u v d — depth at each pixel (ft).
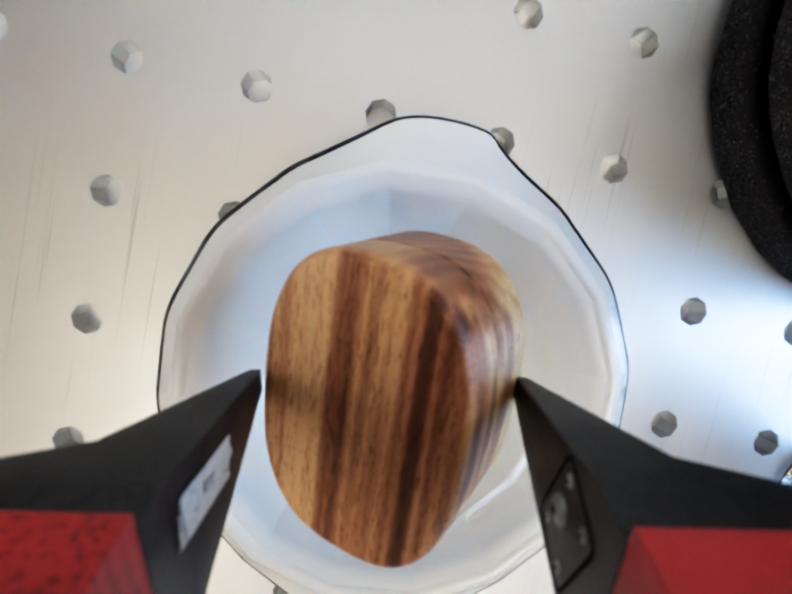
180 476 0.259
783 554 0.205
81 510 0.222
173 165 0.658
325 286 0.362
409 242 0.389
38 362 0.672
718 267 0.725
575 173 0.696
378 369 0.354
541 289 0.606
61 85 0.639
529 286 0.616
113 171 0.654
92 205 0.656
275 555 0.573
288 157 0.667
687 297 0.726
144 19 0.638
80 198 0.654
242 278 0.558
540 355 0.644
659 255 0.717
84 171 0.651
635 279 0.718
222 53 0.648
